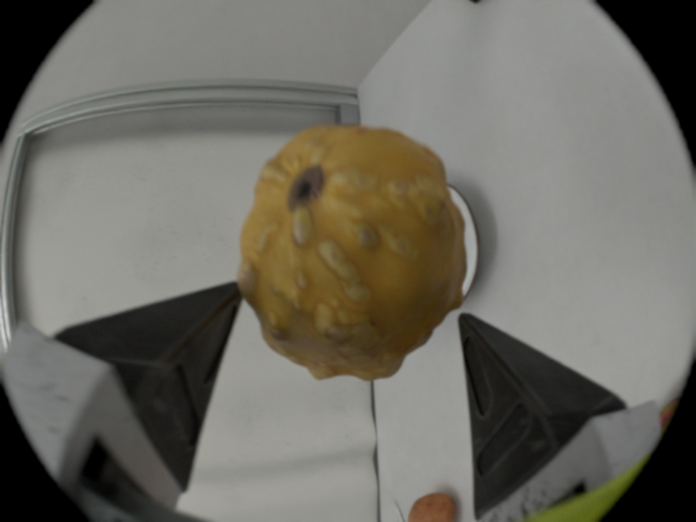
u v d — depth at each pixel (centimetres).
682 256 11.8
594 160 18.9
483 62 28.1
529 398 5.2
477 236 28.6
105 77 59.3
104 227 45.3
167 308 6.8
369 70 85.8
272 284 6.8
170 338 5.5
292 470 54.0
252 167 55.1
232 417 51.3
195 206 51.5
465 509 32.7
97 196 45.3
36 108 49.4
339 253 5.9
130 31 61.1
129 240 46.8
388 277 6.0
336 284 6.1
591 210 19.9
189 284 50.2
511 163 27.4
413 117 41.9
